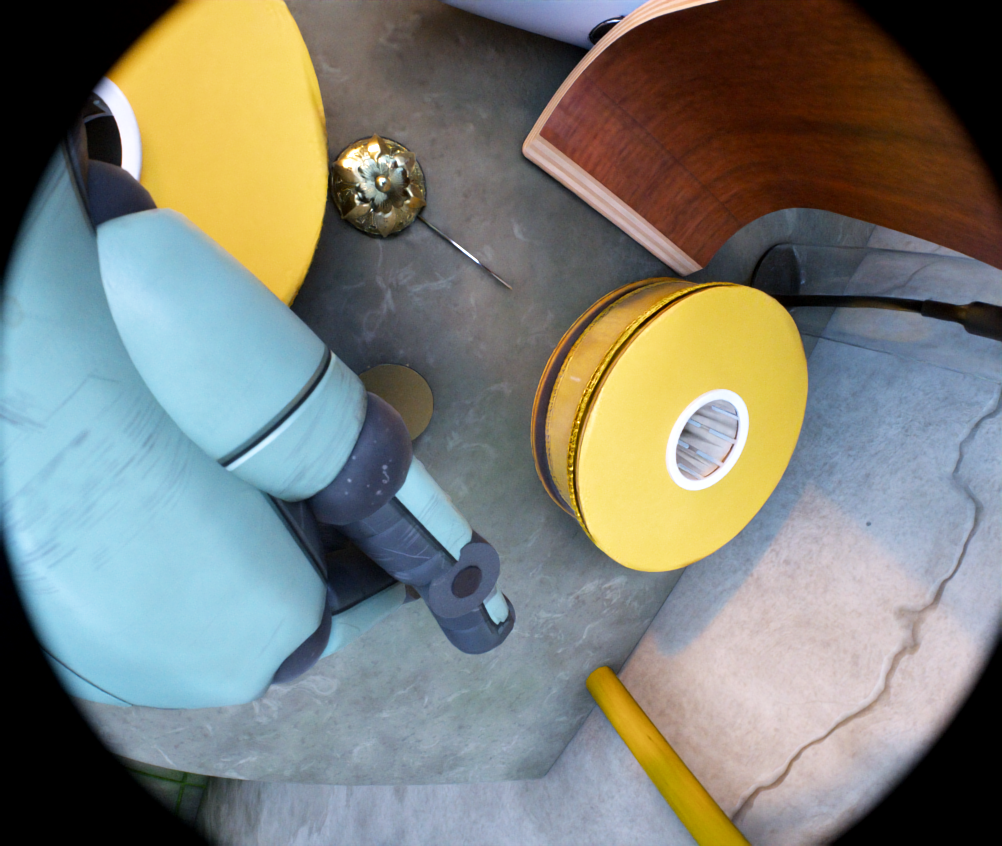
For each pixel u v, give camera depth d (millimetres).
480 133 165
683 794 219
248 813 807
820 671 220
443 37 148
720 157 170
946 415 216
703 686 266
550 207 185
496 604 100
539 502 232
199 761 198
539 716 290
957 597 183
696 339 182
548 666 276
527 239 185
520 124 169
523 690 275
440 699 248
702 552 229
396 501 74
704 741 251
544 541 241
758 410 213
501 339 195
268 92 101
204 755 198
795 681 227
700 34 114
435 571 84
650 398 182
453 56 152
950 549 194
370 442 68
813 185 155
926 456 218
